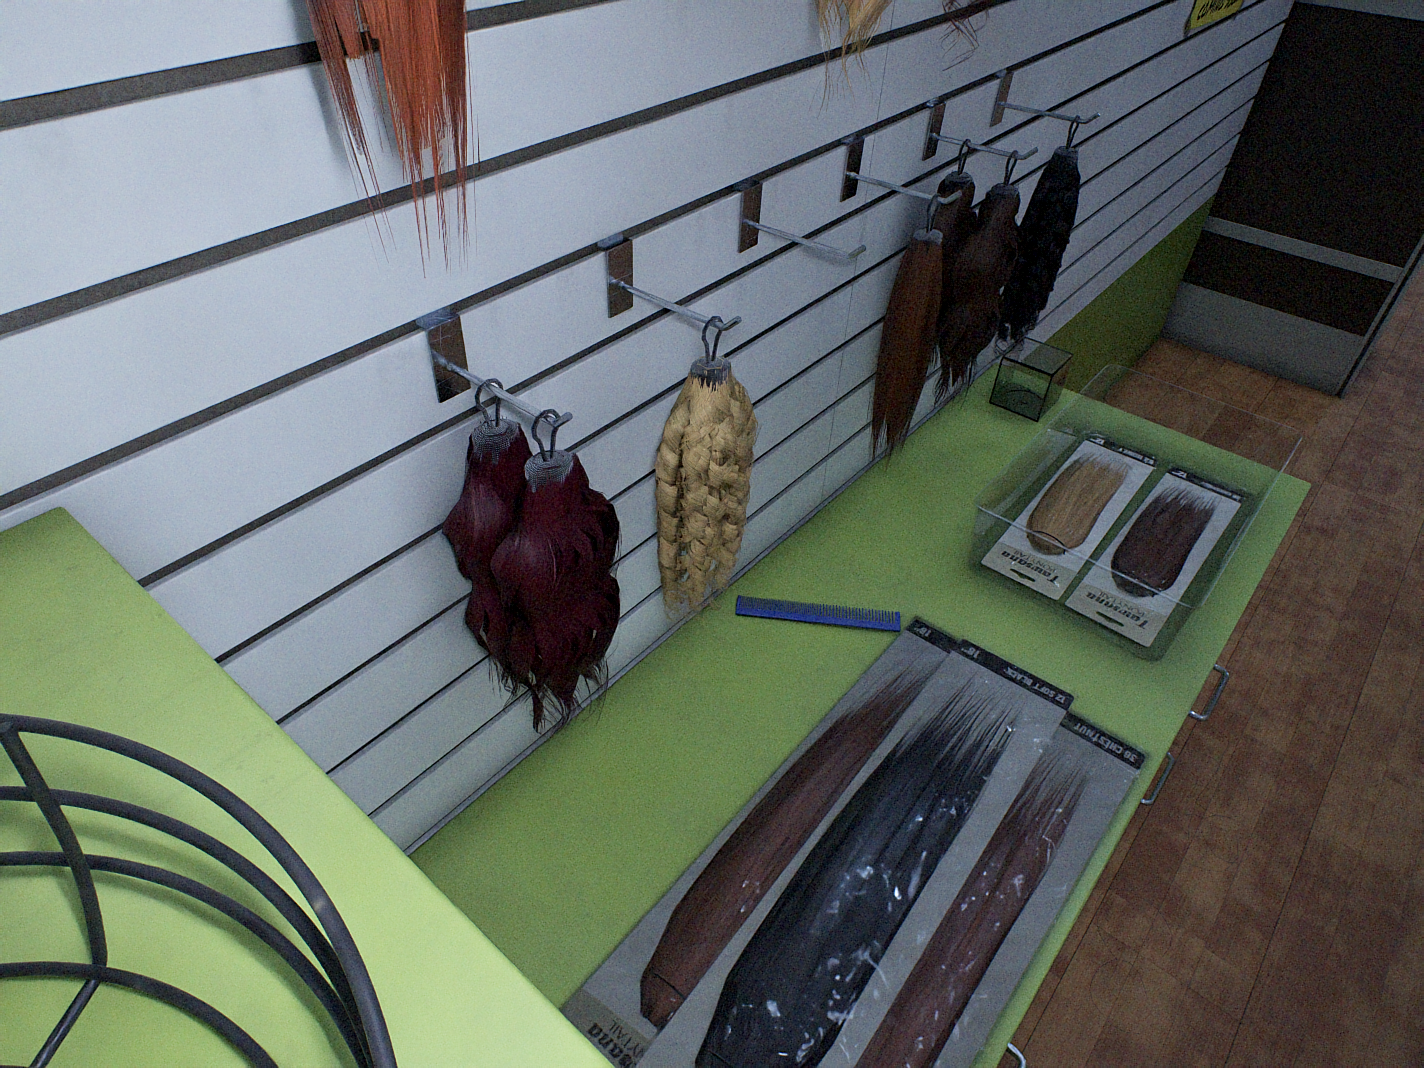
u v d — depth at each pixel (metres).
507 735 0.812
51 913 0.276
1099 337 1.892
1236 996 1.144
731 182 0.705
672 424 0.637
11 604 0.372
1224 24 1.570
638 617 0.901
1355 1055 1.095
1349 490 1.944
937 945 0.700
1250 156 2.100
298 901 0.281
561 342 0.637
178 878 0.244
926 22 0.845
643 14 0.562
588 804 0.812
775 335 0.861
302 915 0.211
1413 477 1.985
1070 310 1.626
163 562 0.477
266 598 0.539
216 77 0.406
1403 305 2.613
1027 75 1.038
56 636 0.360
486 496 0.575
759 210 0.745
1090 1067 1.078
